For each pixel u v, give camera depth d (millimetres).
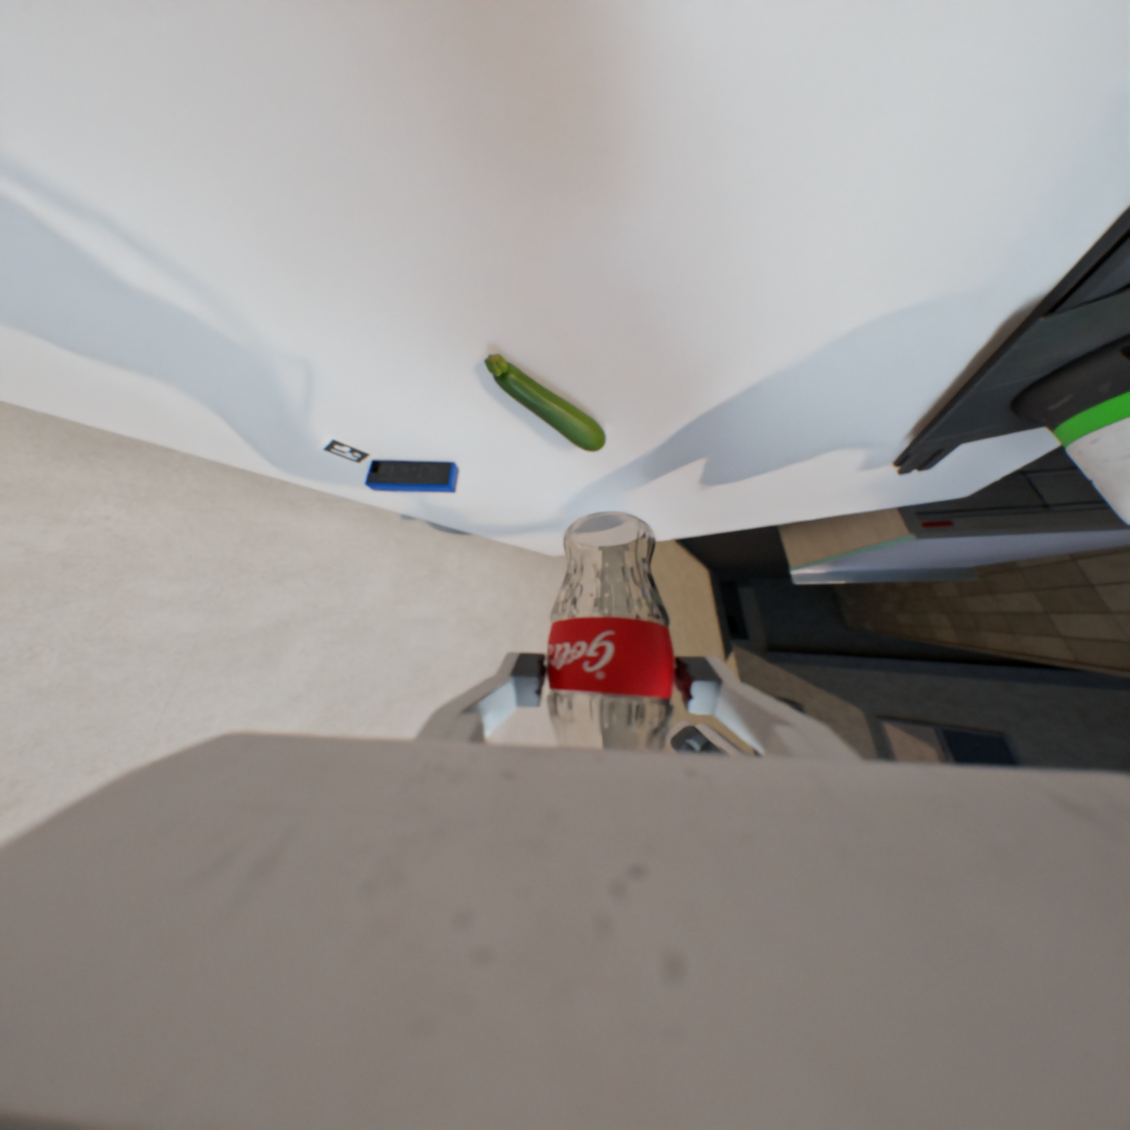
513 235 205
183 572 515
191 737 487
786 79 146
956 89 148
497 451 480
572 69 143
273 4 127
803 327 272
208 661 518
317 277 231
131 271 227
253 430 424
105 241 209
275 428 419
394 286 237
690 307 254
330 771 50
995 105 153
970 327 272
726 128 160
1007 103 152
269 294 243
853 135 163
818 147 167
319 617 662
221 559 555
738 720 80
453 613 958
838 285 237
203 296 245
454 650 933
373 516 807
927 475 565
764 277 231
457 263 222
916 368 318
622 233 204
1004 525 956
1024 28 133
